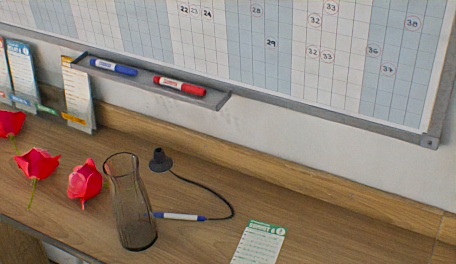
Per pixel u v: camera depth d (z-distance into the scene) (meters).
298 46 0.936
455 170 0.944
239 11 0.955
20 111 1.335
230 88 1.073
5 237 1.895
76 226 1.116
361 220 1.086
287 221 1.095
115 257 1.048
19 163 1.230
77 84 1.306
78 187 1.140
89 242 1.081
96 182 1.145
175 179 1.209
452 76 0.822
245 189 1.172
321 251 1.031
